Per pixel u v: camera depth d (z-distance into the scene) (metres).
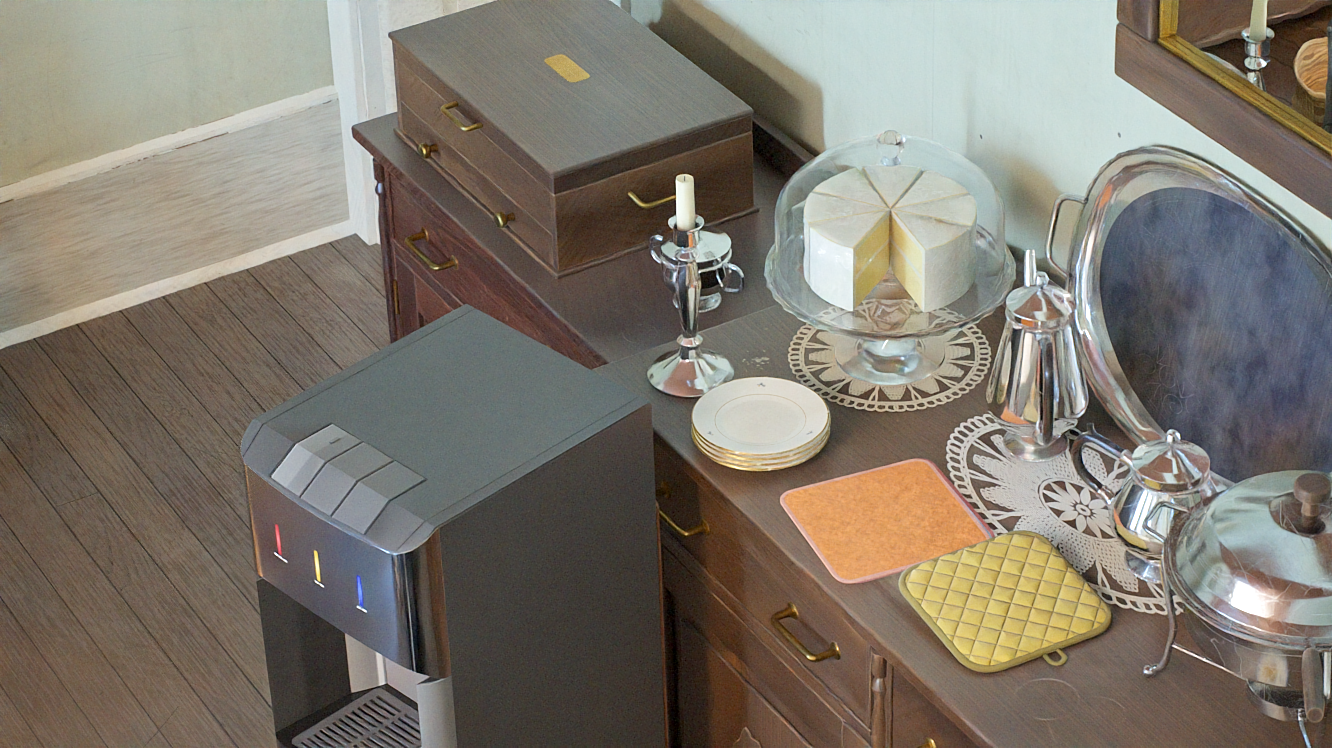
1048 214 4.190
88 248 5.999
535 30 4.714
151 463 5.668
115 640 5.271
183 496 5.586
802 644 3.887
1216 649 3.437
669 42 4.949
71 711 5.127
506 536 3.808
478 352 4.001
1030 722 3.595
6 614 5.334
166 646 5.254
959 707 3.621
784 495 3.944
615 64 4.624
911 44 4.352
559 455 3.823
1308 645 3.330
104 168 5.938
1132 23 3.840
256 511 3.899
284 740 4.100
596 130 4.475
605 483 3.900
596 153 4.425
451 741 3.876
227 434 5.732
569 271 4.476
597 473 3.882
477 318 4.062
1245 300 3.830
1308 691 3.241
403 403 3.917
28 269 5.954
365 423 3.886
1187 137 3.875
